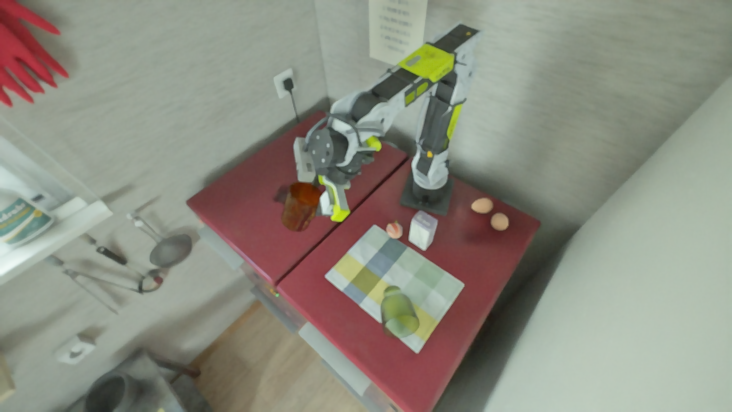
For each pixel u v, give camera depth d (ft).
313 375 4.961
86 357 3.408
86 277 2.958
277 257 2.693
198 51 2.717
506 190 3.280
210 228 3.009
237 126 3.417
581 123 2.365
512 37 2.298
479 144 3.127
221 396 4.844
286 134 3.742
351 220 2.899
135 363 3.803
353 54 3.479
